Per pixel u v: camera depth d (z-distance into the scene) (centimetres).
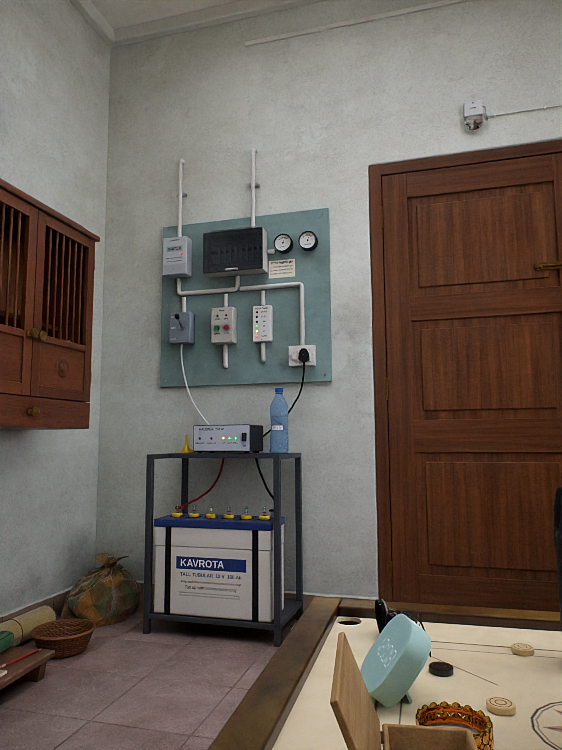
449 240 254.9
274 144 282.9
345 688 43.7
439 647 80.6
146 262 295.8
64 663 202.1
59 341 215.5
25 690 180.4
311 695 65.7
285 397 267.4
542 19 253.5
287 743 55.4
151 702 171.6
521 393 239.8
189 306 284.1
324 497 257.3
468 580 237.4
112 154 308.9
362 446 255.0
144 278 295.1
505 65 255.8
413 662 61.1
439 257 255.3
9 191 192.5
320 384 263.4
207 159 292.5
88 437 284.1
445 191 257.5
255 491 266.4
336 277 266.8
